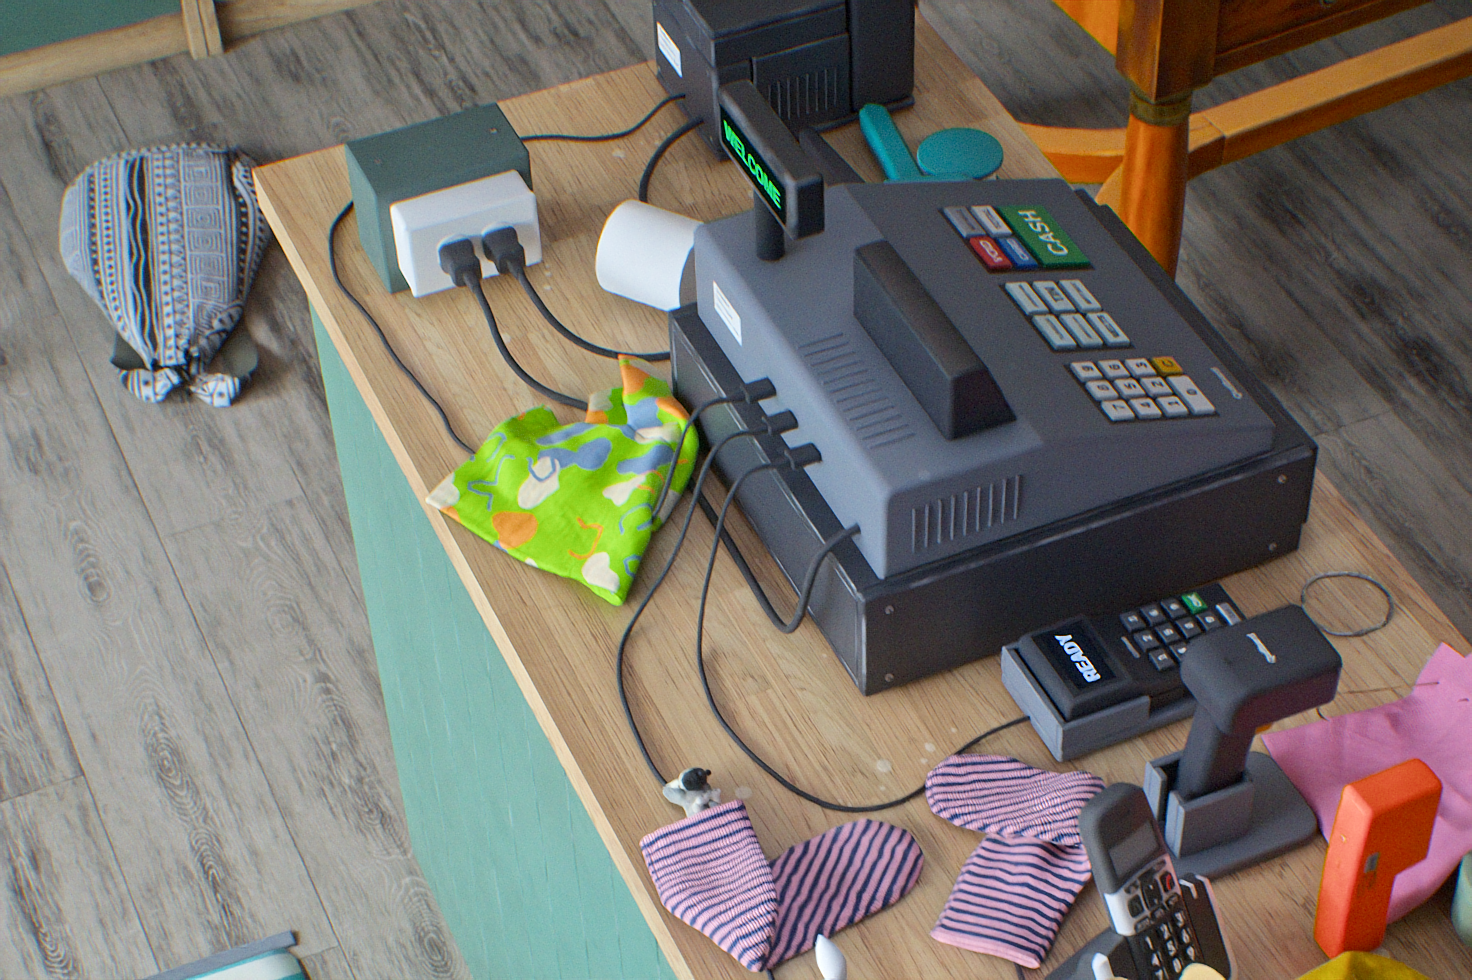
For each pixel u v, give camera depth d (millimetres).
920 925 1907
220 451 3633
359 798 3231
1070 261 2138
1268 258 3864
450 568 2361
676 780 1976
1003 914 1897
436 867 3036
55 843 3193
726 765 2007
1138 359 2055
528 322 2341
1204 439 2019
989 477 1951
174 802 3232
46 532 3537
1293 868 1935
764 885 1887
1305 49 4195
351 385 2522
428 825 2987
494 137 2337
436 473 2218
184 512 3557
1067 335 2056
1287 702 1839
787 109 2467
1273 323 3771
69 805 3231
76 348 3778
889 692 2052
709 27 2384
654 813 1978
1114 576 2064
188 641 3405
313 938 3095
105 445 3645
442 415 2259
